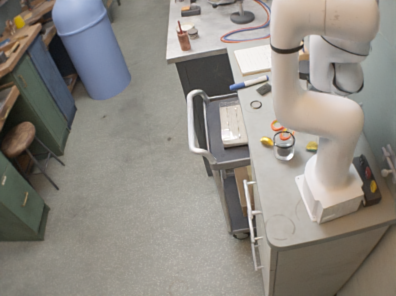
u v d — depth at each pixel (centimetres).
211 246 166.9
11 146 181.0
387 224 62.9
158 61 299.7
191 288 152.7
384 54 57.4
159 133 232.4
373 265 81.5
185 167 206.8
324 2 37.2
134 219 187.6
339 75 58.3
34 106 200.3
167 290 154.0
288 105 51.8
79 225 191.5
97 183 212.3
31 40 195.0
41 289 163.1
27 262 177.7
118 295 155.8
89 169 222.7
